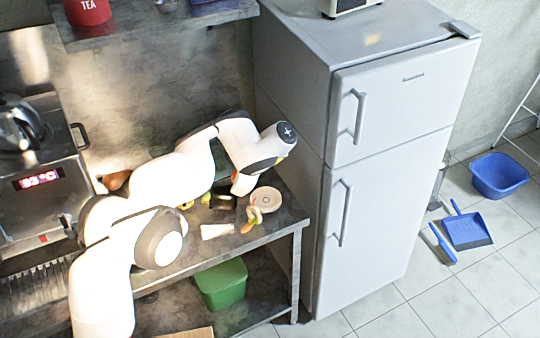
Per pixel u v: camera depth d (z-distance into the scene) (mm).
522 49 2897
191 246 1585
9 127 1234
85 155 1750
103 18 1305
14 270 1476
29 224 1362
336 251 1927
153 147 1789
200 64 1763
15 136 1249
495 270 2617
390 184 1813
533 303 2482
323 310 2233
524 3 2608
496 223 2865
